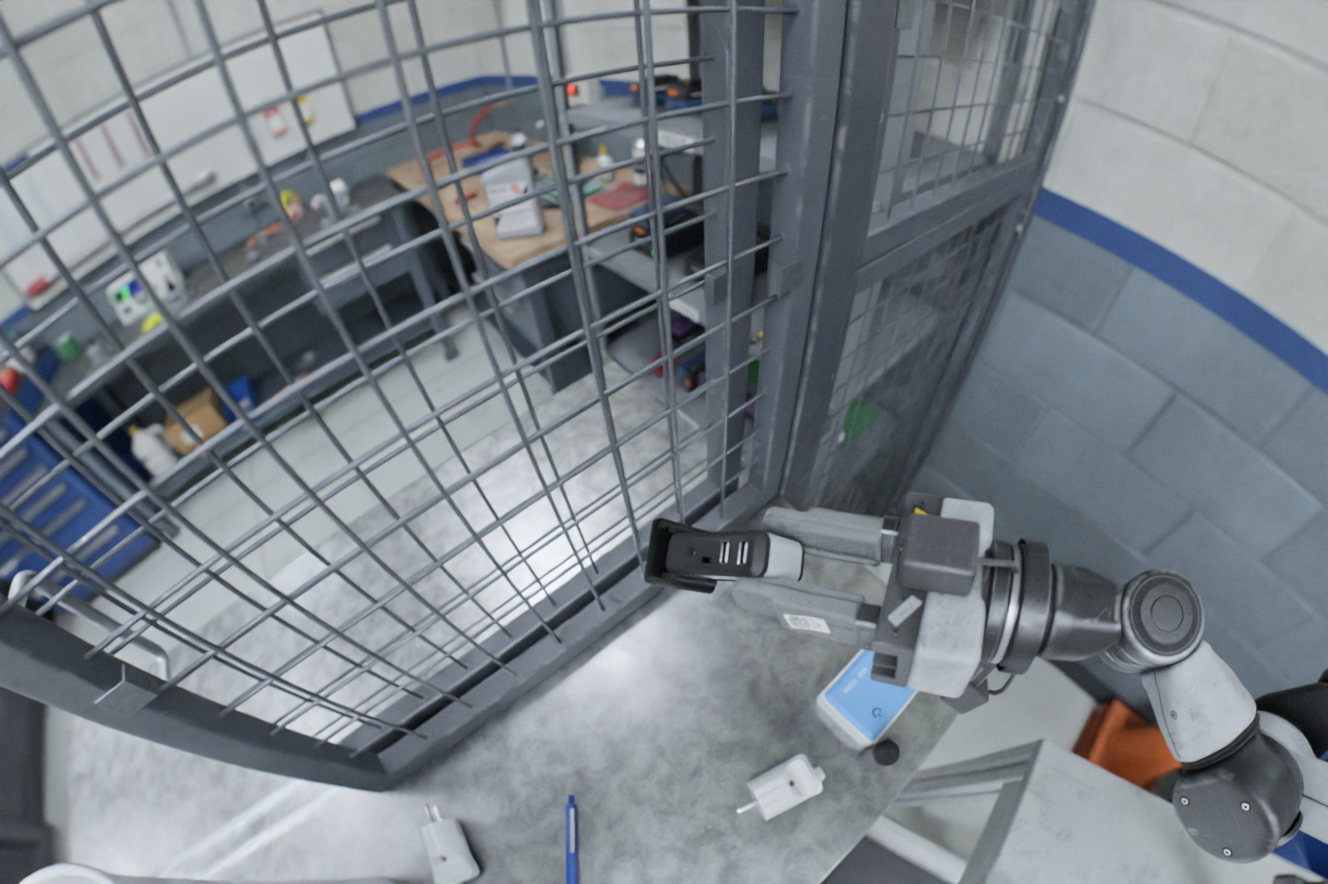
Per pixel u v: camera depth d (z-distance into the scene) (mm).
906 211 425
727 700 412
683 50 1140
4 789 603
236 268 1444
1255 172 395
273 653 423
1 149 666
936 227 480
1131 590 169
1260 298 472
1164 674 151
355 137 1841
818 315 375
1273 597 594
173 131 1197
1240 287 494
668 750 383
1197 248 531
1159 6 377
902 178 540
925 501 249
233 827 288
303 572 495
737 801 351
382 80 1759
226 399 132
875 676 224
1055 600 184
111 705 121
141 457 1492
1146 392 723
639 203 1393
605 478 586
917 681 208
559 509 558
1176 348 637
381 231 1749
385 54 1688
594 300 1383
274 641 432
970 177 516
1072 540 1019
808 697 410
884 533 253
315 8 1336
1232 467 616
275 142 1567
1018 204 698
